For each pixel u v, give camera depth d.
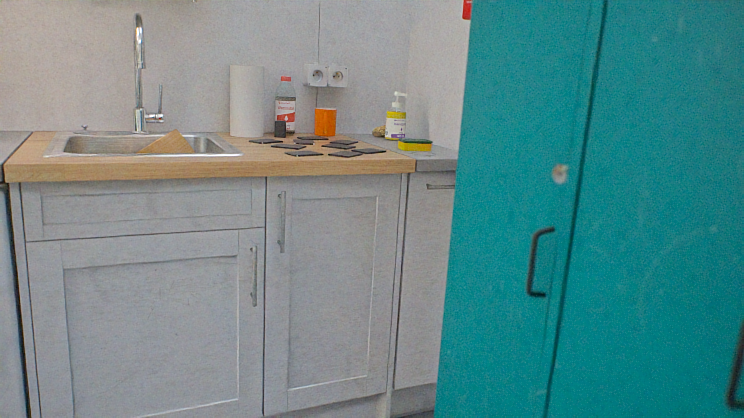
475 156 0.974
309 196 1.552
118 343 1.442
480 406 0.997
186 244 1.445
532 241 0.801
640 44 0.664
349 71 2.124
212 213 1.461
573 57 0.760
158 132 1.859
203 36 1.886
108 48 1.781
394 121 1.994
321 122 2.016
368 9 2.097
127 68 1.816
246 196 1.487
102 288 1.394
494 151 0.926
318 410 1.808
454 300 1.057
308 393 1.701
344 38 2.086
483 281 0.971
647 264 0.670
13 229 1.277
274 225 1.530
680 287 0.632
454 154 1.757
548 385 0.837
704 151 0.599
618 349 0.715
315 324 1.663
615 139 0.703
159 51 1.843
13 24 1.666
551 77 0.799
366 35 2.118
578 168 0.761
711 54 0.587
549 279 0.822
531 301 0.860
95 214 1.347
